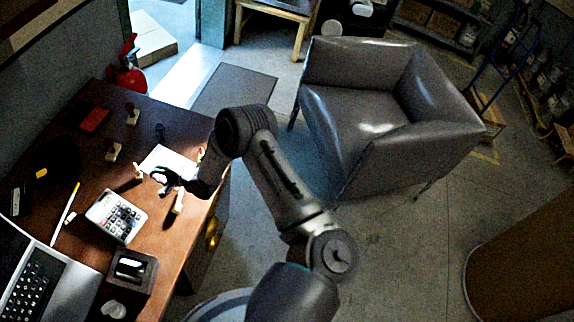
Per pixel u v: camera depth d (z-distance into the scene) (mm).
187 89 2050
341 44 1457
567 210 966
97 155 809
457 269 1571
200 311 351
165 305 617
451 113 1354
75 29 834
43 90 784
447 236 1702
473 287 1423
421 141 1130
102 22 953
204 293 1292
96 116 875
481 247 1561
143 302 605
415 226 1712
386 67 1546
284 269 370
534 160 2338
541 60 2884
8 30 381
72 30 822
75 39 851
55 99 851
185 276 928
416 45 1607
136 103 955
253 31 2637
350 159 1344
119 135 866
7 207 642
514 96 2961
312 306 335
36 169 715
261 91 2163
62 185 727
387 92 1686
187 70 2168
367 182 1281
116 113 914
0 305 481
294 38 2678
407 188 1876
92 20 897
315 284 351
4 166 694
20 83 682
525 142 2472
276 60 2426
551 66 2616
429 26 3133
